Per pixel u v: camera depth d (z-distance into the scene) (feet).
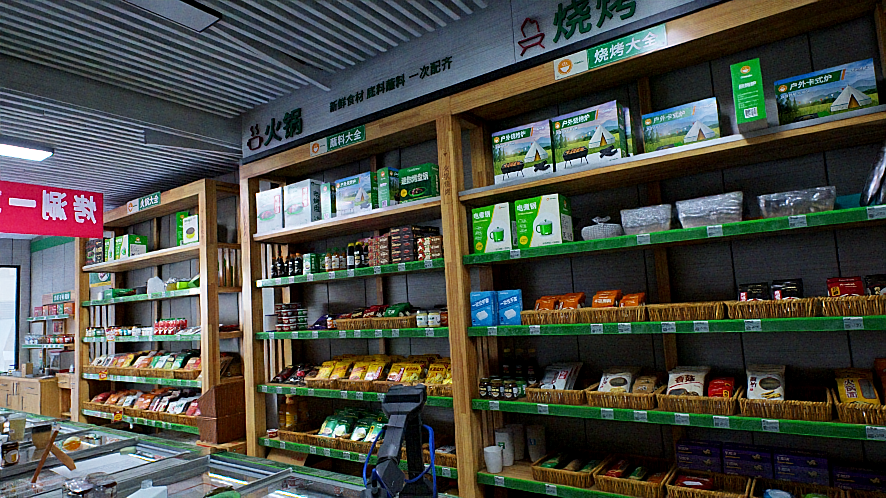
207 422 13.027
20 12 8.418
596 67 8.077
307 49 10.201
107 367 17.573
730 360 8.262
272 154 12.829
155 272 18.697
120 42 9.565
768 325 6.723
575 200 9.857
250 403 12.778
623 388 8.176
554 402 8.415
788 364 7.820
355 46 10.192
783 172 7.959
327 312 13.644
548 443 9.963
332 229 12.086
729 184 8.375
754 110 6.560
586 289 9.661
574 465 8.737
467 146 11.324
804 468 7.170
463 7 9.070
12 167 14.667
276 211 12.729
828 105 7.130
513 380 8.928
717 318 7.118
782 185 7.960
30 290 26.236
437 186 10.230
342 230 12.334
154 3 8.319
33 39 9.233
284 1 8.675
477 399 9.183
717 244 8.438
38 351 25.198
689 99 8.774
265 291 14.248
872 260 7.307
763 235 7.688
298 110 12.221
